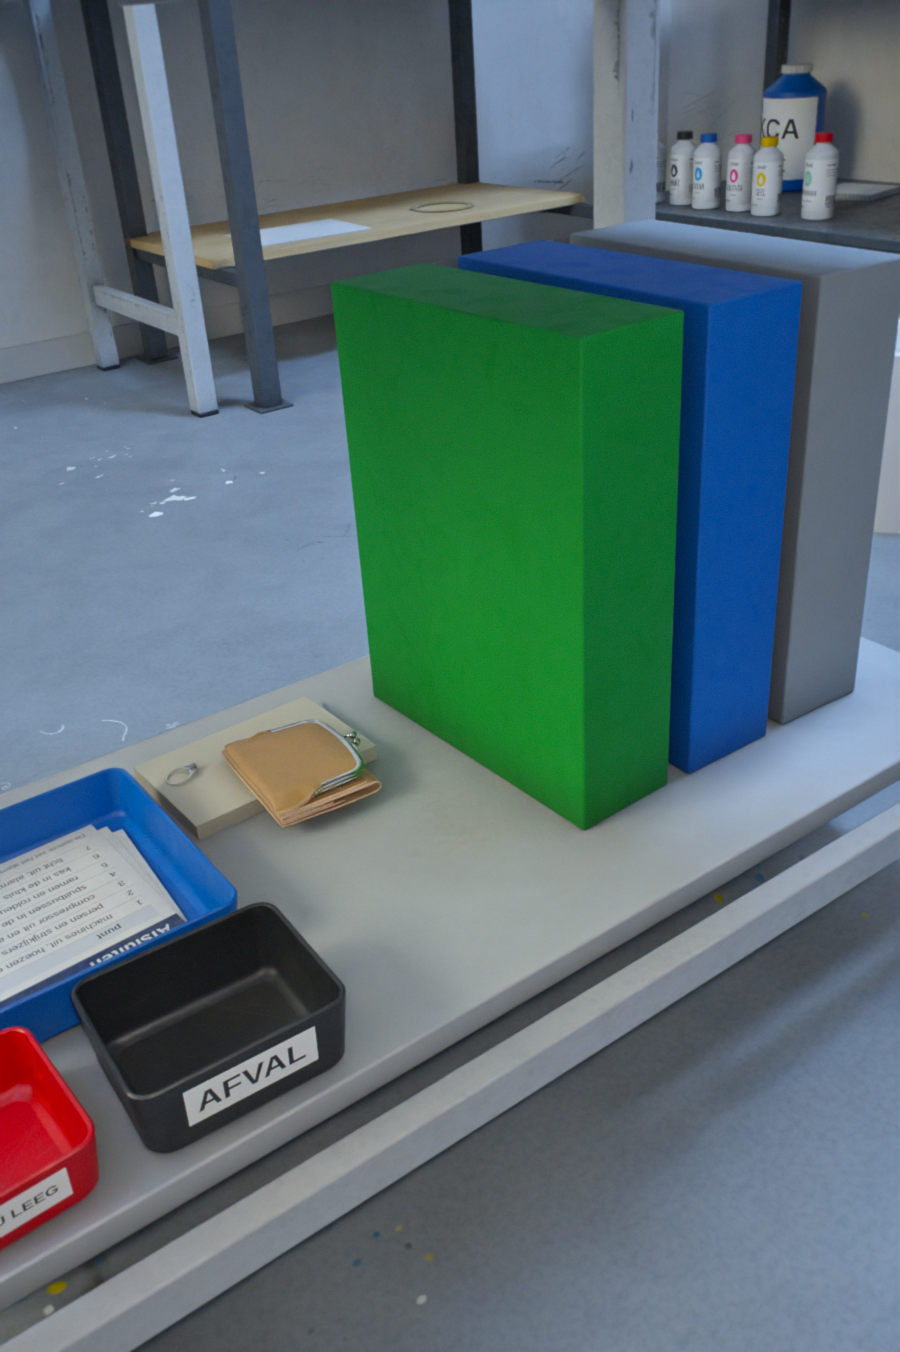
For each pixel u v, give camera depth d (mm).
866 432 832
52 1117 617
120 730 1277
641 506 728
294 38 2670
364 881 778
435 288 784
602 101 1017
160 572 1636
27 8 2277
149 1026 670
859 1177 749
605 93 1011
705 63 3203
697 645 810
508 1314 685
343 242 2382
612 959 930
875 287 781
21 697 1353
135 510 1850
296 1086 629
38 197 2480
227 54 1990
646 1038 858
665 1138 783
